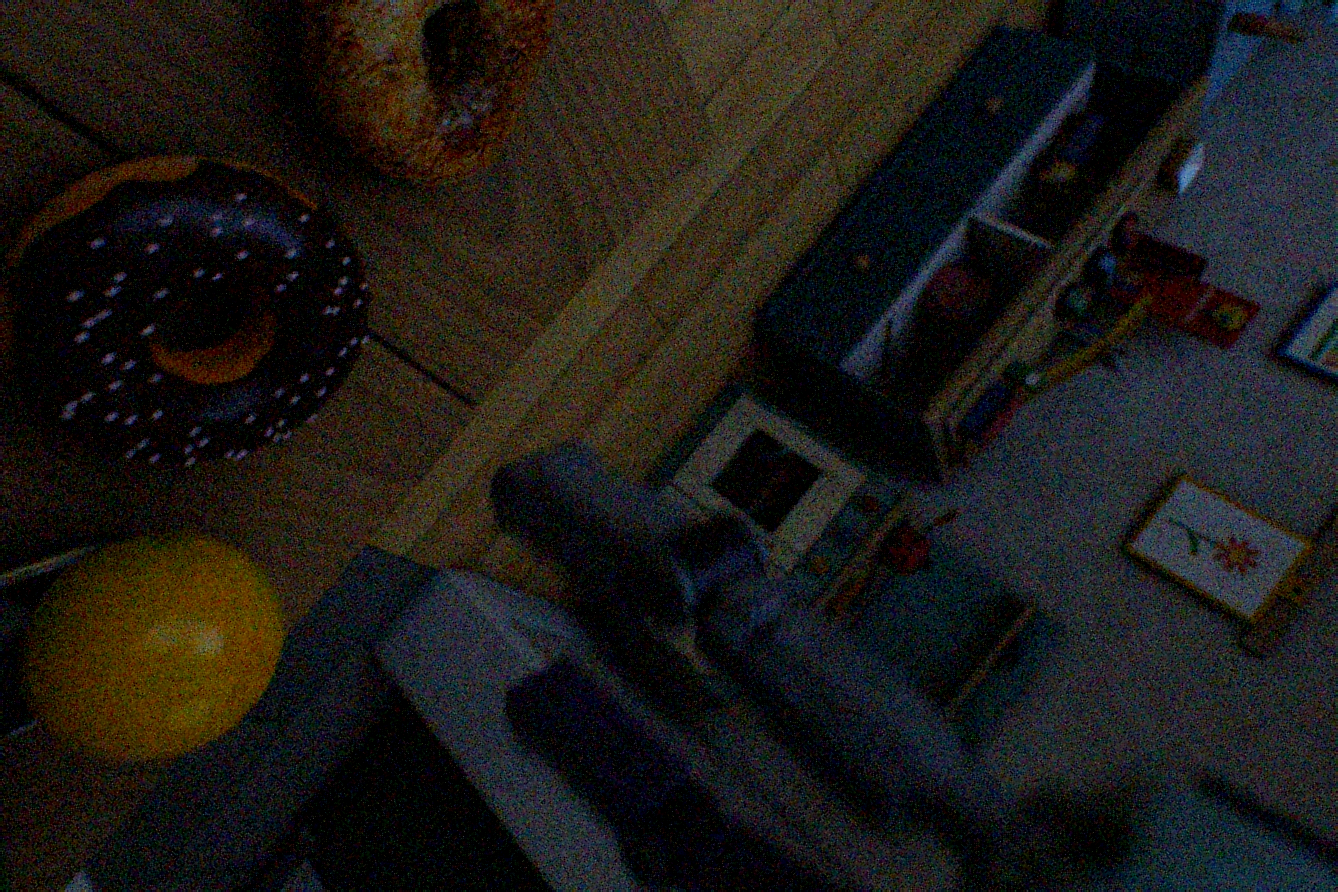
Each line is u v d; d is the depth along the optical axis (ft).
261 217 0.777
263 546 1.148
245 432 0.878
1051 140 6.627
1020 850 0.268
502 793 4.747
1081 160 6.692
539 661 5.125
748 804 6.003
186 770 4.919
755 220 5.911
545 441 5.605
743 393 6.771
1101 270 6.054
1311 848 0.313
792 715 0.308
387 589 5.297
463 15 0.865
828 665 0.317
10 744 1.039
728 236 5.790
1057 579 6.348
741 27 4.792
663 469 6.822
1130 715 5.833
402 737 5.912
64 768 1.117
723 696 5.854
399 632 5.452
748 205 5.758
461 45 0.876
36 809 1.121
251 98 0.830
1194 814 0.263
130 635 0.795
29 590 0.904
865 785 0.290
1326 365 6.141
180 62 0.772
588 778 0.452
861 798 0.293
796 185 6.029
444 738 5.024
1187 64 6.721
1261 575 5.786
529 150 1.100
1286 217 6.745
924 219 6.355
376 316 1.073
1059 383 6.489
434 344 1.166
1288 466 6.058
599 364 5.561
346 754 5.960
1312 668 5.550
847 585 5.902
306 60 0.782
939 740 0.299
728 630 0.328
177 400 0.816
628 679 6.803
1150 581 6.107
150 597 0.814
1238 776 5.477
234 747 5.101
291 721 5.342
